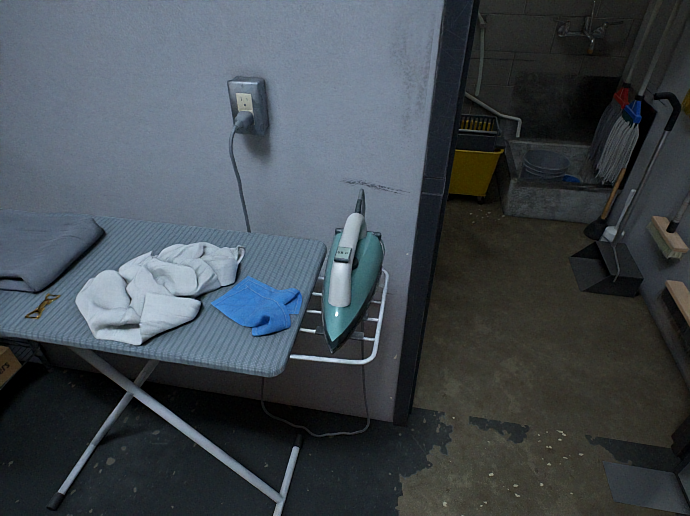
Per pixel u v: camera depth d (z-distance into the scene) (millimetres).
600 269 2342
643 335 1985
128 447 1562
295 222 1159
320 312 855
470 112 3009
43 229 1000
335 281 751
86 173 1185
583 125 2925
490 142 2587
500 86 2875
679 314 1747
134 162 1135
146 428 1620
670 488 1456
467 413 1673
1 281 874
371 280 860
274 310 798
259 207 1150
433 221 1067
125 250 980
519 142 3036
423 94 902
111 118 1068
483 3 2613
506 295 2189
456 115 961
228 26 889
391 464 1517
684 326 1701
